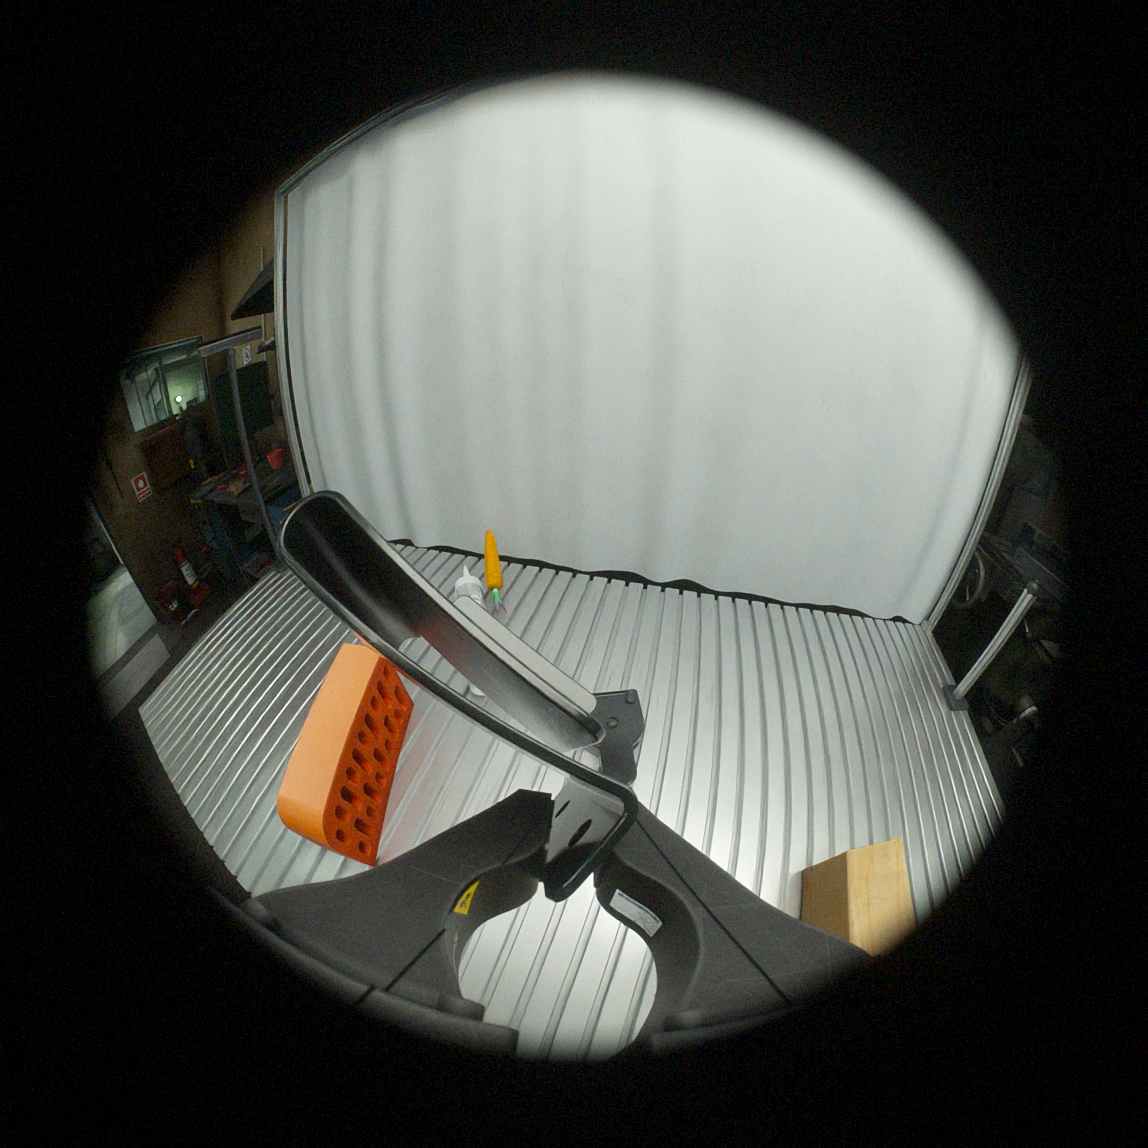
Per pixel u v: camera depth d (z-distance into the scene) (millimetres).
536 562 1046
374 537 80
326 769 242
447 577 709
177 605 1398
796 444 482
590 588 673
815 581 596
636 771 359
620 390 523
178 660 1164
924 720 350
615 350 486
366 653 372
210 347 344
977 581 456
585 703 174
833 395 411
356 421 658
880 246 226
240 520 1656
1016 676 388
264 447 1901
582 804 91
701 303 407
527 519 702
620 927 223
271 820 253
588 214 350
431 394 600
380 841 277
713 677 496
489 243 407
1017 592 344
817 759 357
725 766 375
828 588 594
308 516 86
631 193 318
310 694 437
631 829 65
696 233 335
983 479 335
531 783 368
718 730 433
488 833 58
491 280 449
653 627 588
